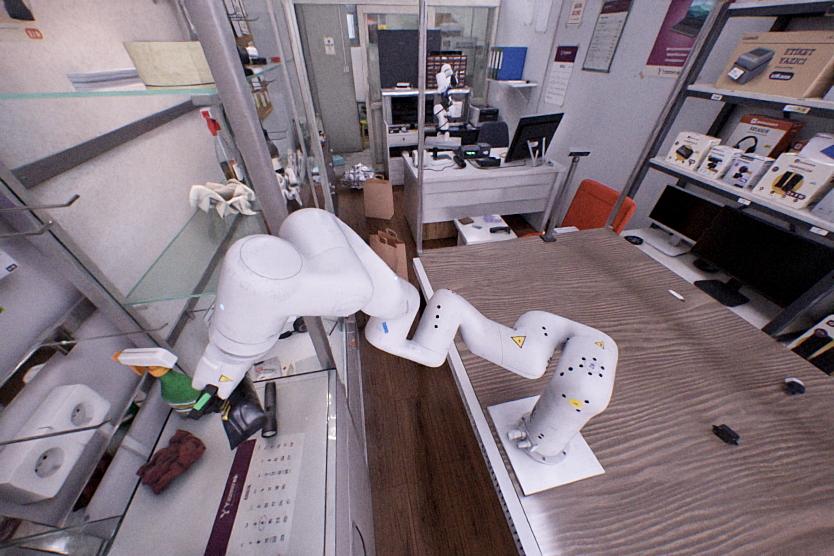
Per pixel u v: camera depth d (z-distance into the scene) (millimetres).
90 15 596
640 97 2123
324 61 4670
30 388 459
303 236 320
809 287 1230
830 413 771
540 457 674
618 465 679
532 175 2783
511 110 3805
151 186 707
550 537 581
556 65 2903
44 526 429
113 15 659
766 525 594
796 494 634
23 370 435
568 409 535
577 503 623
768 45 1197
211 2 323
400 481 1422
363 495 1047
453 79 2739
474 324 616
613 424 751
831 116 1045
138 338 602
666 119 1579
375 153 4608
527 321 615
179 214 802
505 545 1241
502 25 3751
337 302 308
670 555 560
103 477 555
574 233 1494
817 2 1042
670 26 1871
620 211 1828
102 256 550
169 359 575
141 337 601
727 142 1505
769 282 1351
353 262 320
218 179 1057
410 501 1360
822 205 1116
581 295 1131
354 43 9145
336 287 296
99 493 543
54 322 506
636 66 2122
